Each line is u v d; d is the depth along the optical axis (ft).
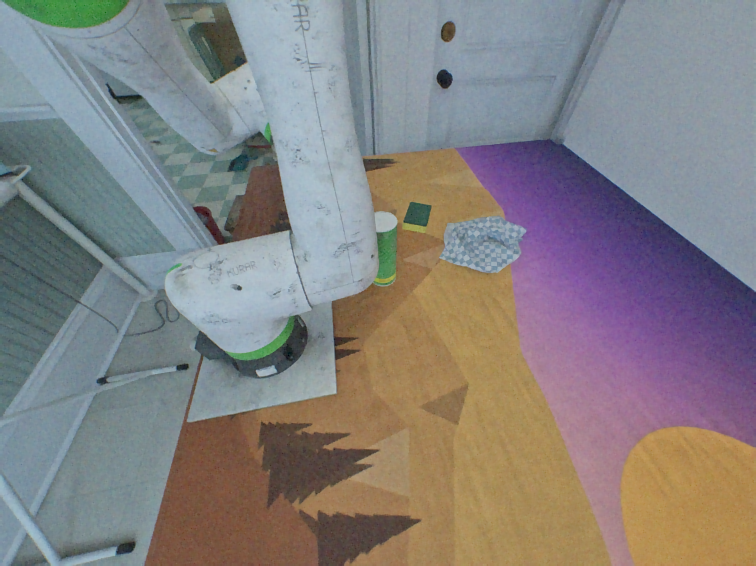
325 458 1.456
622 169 3.041
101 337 4.241
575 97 3.416
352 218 1.143
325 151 0.958
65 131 3.153
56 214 3.660
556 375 1.736
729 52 2.105
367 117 4.030
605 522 1.290
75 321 3.911
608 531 1.270
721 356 1.814
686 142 2.446
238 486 1.381
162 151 8.799
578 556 1.218
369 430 1.540
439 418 1.579
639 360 1.798
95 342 4.137
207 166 8.178
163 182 3.945
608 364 1.781
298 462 1.445
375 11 2.861
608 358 1.807
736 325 1.963
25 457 3.144
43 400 3.390
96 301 4.225
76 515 3.126
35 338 3.435
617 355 1.820
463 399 1.645
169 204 4.062
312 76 0.811
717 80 2.193
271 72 0.798
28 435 3.199
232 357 1.590
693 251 2.444
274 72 0.795
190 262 1.200
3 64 2.674
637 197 2.927
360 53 3.438
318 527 1.282
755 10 1.950
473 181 3.192
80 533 3.029
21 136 3.116
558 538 1.256
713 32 2.175
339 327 1.962
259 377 1.683
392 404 1.628
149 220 4.181
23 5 0.719
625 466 1.430
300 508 1.326
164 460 3.460
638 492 1.361
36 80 2.759
